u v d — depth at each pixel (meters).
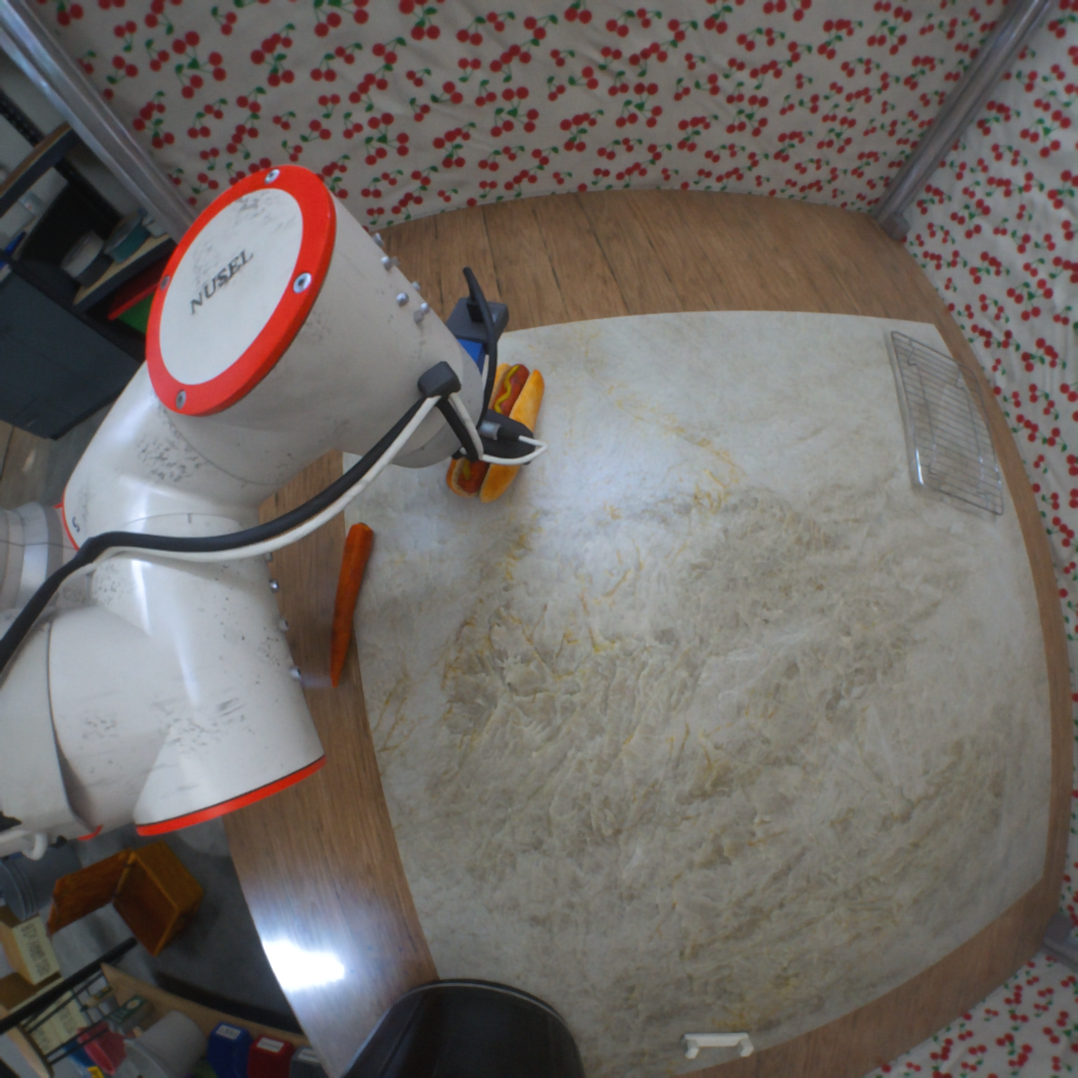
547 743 0.337
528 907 0.306
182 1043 0.519
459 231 0.457
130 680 0.076
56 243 0.641
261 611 0.125
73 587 0.166
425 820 0.326
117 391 1.300
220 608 0.107
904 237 0.440
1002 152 0.194
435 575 0.367
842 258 0.436
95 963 0.625
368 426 0.129
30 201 0.486
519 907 0.307
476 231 0.455
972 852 0.274
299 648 0.362
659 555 0.362
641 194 0.463
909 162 0.330
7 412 0.959
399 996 0.287
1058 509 0.317
